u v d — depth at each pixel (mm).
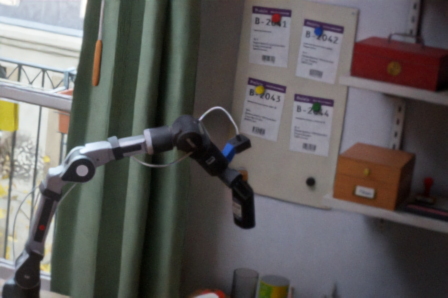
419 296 2820
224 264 3061
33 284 2634
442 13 2696
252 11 2915
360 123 2831
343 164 2625
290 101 2903
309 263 2947
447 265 2776
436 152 2751
